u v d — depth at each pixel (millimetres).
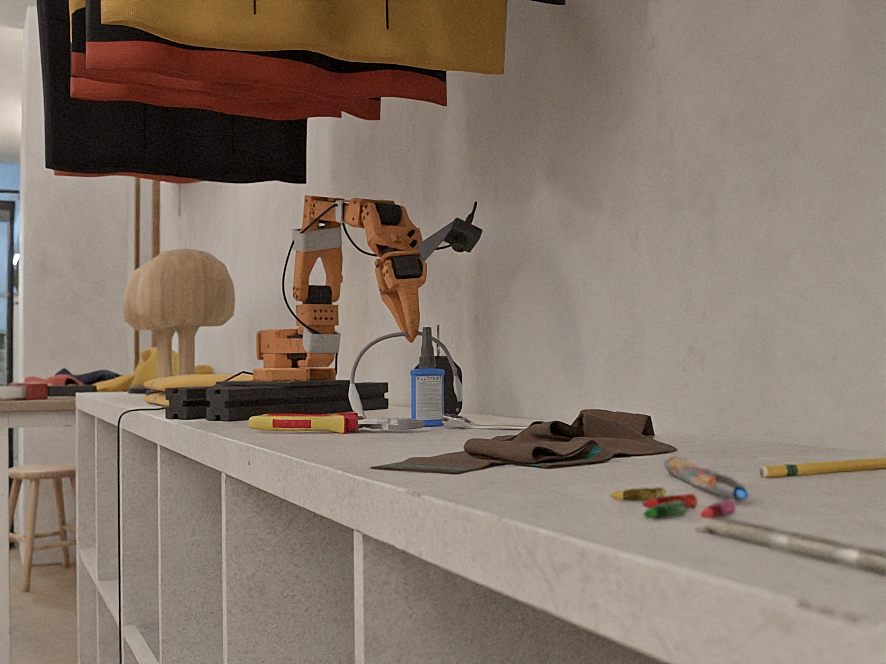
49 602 3461
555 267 1146
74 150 1439
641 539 392
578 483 571
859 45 749
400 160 1560
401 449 799
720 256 893
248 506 960
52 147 1408
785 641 292
